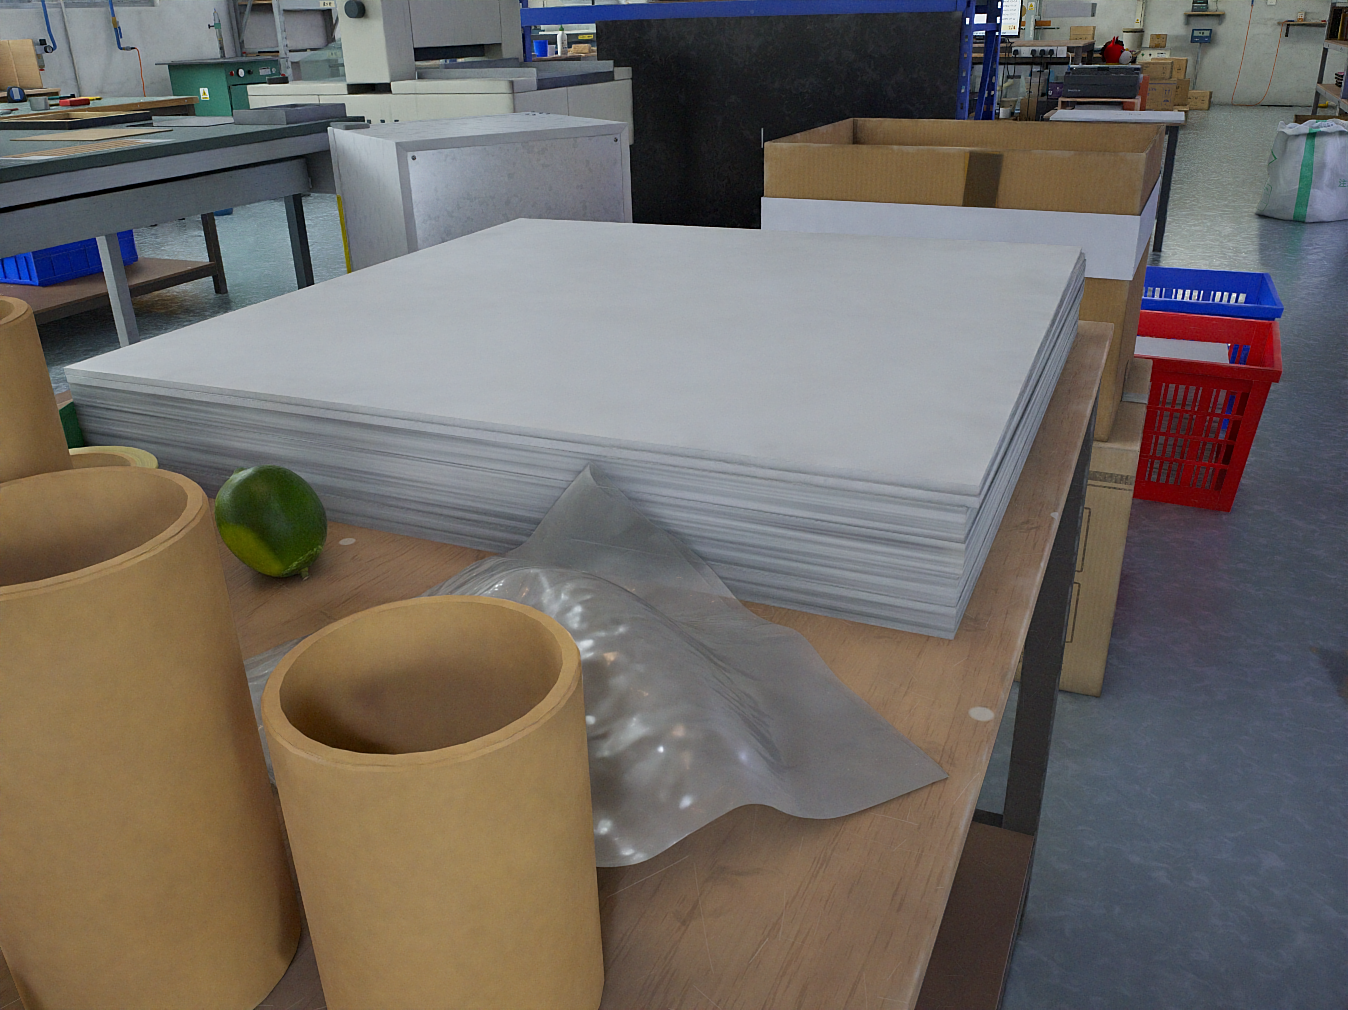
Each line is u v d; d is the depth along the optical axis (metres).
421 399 0.640
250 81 7.168
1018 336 0.730
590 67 3.478
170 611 0.286
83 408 0.737
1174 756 1.646
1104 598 1.723
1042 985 1.264
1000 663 0.511
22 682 0.266
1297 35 12.339
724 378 0.661
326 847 0.275
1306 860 1.433
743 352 0.711
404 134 2.073
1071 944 1.318
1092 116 5.026
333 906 0.284
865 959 0.352
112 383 0.711
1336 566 2.186
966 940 1.126
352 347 0.748
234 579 0.610
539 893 0.291
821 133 1.912
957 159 1.582
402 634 0.333
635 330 0.768
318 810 0.270
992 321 0.767
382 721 0.340
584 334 0.762
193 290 4.839
